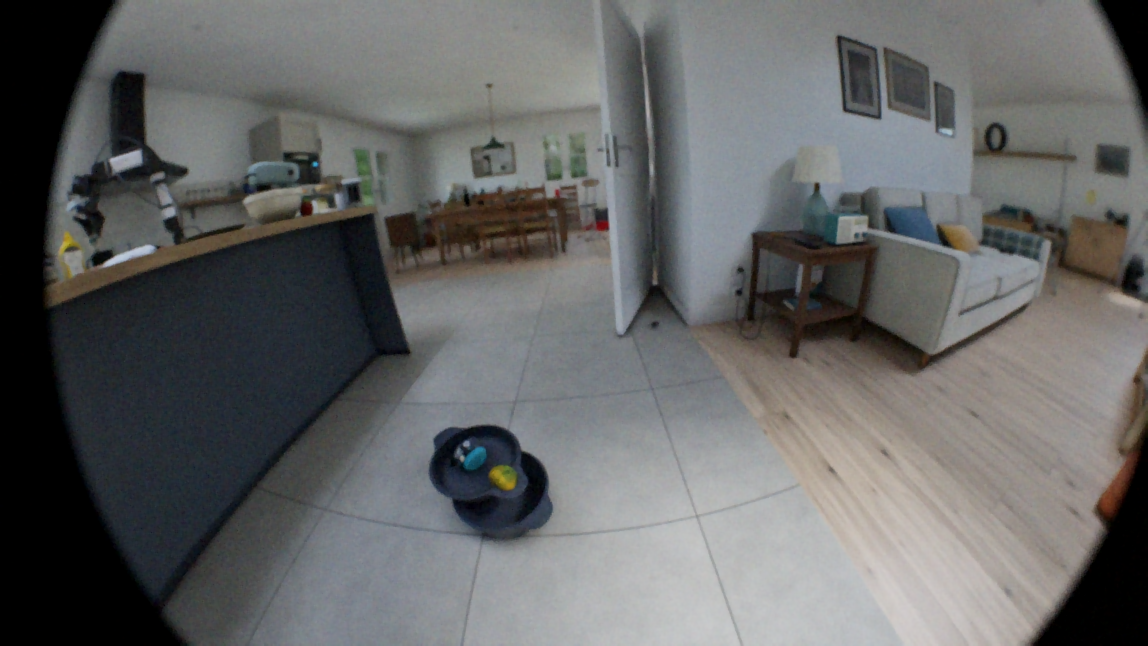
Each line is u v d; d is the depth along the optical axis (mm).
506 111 5094
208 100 1221
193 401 421
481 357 1550
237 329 657
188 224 1226
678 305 1918
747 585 448
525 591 479
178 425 343
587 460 887
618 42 1453
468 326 1943
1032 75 1133
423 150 5600
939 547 334
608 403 1161
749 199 1556
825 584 391
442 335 1822
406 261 4458
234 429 552
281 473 651
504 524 652
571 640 373
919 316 967
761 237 1493
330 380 1125
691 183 1505
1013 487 329
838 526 517
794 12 1231
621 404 1149
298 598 300
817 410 946
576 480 811
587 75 3746
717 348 1479
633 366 1403
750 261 1667
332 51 1690
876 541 436
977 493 393
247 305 716
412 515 644
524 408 1150
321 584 363
